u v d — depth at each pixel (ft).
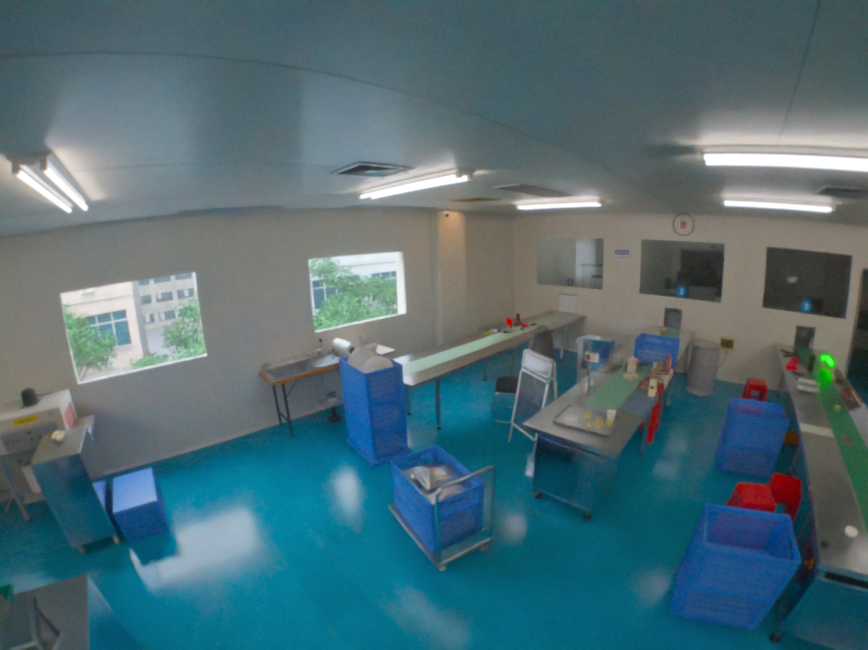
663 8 1.579
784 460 8.531
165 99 2.589
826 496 4.071
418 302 19.509
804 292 20.409
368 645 5.190
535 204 15.509
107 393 9.569
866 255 9.296
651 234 18.101
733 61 1.953
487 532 7.573
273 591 6.310
